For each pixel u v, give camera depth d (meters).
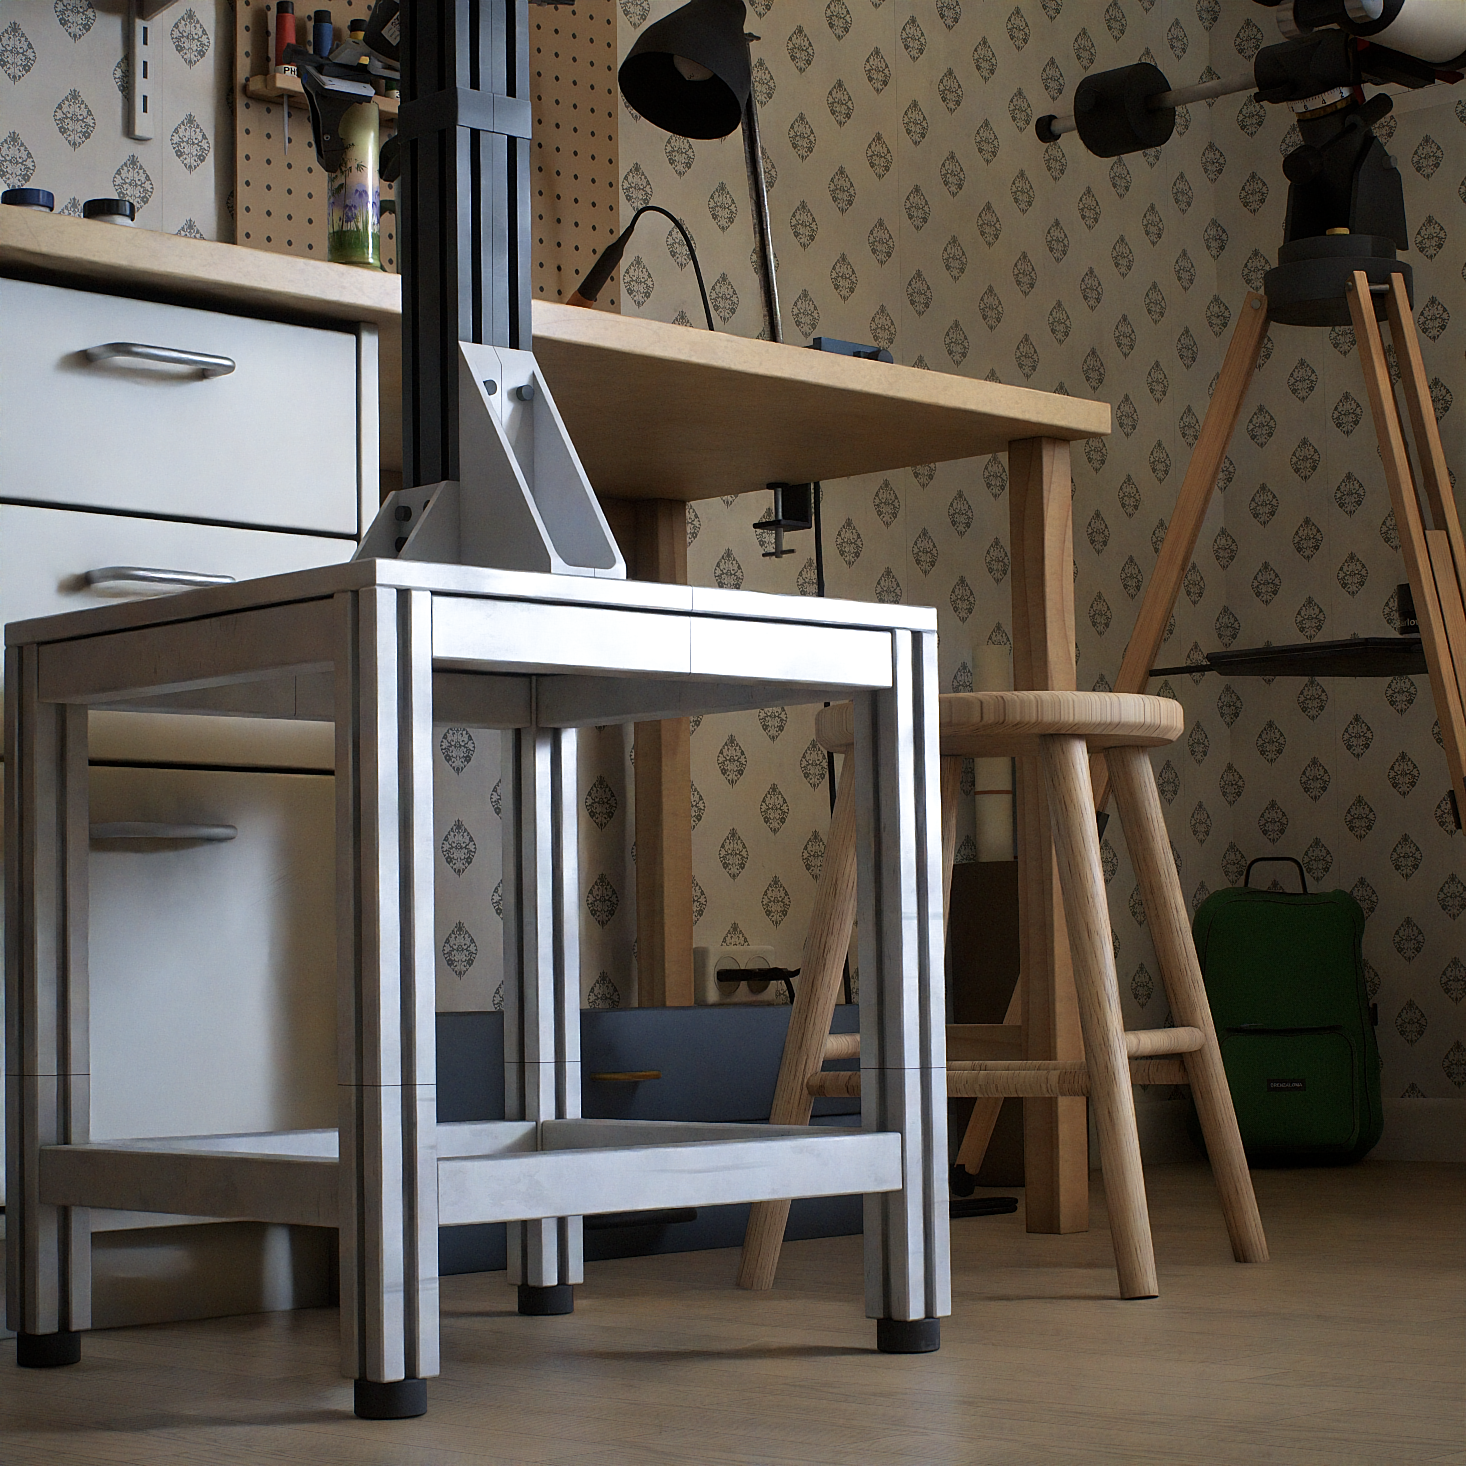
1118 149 3.622
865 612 2.072
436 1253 1.813
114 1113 2.247
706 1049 2.893
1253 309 3.455
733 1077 2.915
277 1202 1.866
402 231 2.135
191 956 2.302
